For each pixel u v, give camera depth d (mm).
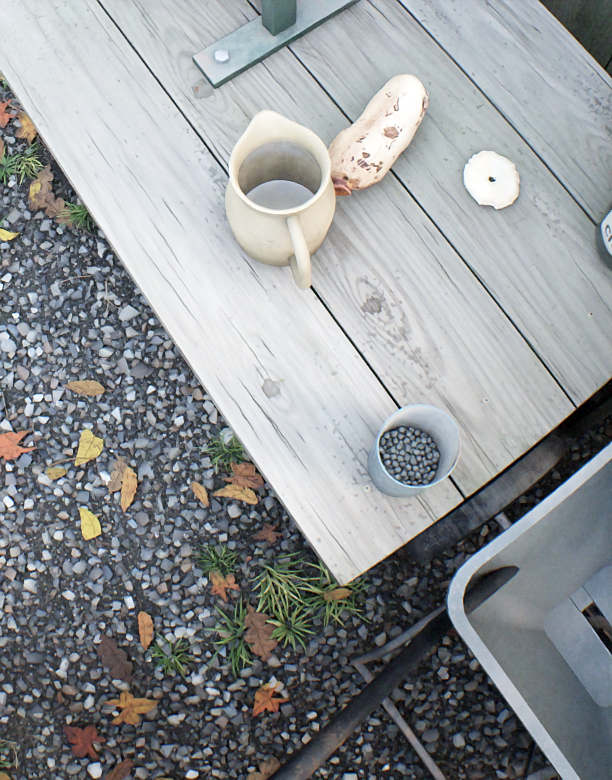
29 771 1096
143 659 1172
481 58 965
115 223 937
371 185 894
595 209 864
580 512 831
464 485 760
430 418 735
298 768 484
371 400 814
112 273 1469
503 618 819
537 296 834
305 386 830
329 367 835
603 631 896
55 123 1003
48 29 1063
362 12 1015
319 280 877
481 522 985
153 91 1004
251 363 849
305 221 808
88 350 1410
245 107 979
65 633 1204
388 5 1015
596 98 921
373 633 1142
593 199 869
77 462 1323
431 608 1145
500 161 893
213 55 1000
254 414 825
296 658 1140
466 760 1018
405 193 906
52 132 998
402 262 873
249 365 848
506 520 1071
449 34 985
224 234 915
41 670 1174
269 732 1089
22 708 1150
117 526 1274
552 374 797
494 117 931
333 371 833
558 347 806
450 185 903
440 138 929
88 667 1175
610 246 805
